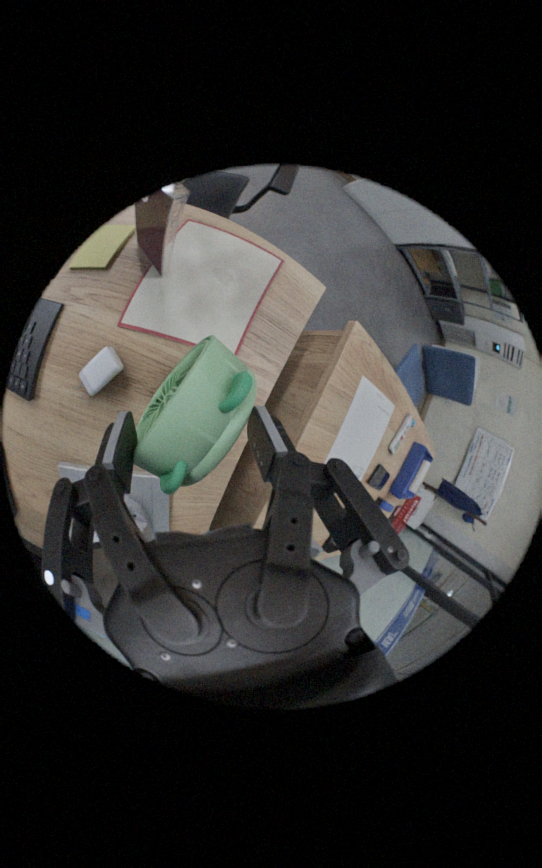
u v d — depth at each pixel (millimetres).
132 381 201
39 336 75
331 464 88
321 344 421
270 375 300
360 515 70
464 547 1434
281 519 57
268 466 93
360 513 70
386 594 625
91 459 196
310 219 719
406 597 606
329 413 396
